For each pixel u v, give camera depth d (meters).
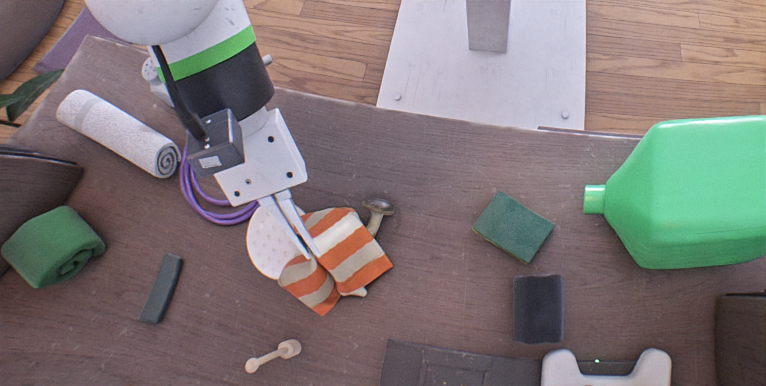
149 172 0.481
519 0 1.309
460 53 1.215
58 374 0.390
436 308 0.452
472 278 0.475
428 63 1.198
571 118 1.111
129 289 0.429
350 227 0.475
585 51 1.218
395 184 0.542
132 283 0.433
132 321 0.411
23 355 0.401
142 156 0.478
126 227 0.471
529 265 0.484
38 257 0.407
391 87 1.159
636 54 1.227
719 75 1.183
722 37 1.252
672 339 0.413
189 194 0.501
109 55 0.630
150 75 0.511
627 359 0.404
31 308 0.422
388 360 0.399
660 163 0.432
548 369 0.374
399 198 0.532
